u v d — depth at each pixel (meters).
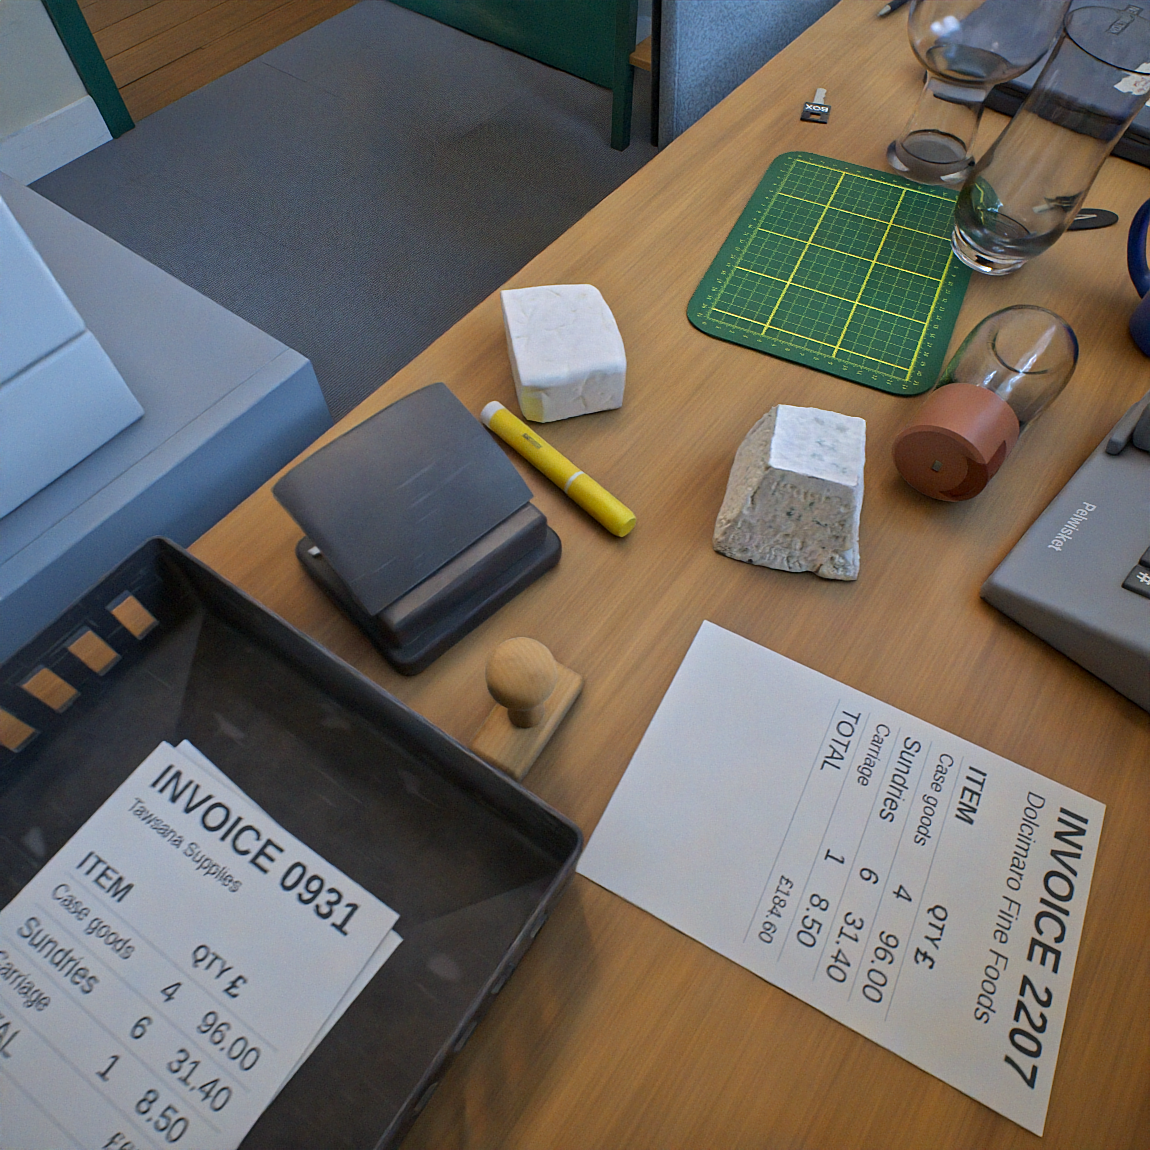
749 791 0.385
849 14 0.793
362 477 0.400
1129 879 0.366
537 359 0.483
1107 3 0.750
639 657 0.423
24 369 0.470
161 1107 0.313
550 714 0.388
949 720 0.406
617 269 0.588
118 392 0.523
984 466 0.435
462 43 2.220
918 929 0.353
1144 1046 0.331
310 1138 0.310
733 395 0.523
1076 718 0.407
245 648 0.420
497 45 2.216
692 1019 0.335
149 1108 0.313
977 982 0.342
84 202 1.833
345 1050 0.326
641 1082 0.324
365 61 2.167
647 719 0.405
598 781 0.388
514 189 1.868
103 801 0.378
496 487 0.419
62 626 0.364
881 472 0.490
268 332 1.612
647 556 0.457
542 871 0.362
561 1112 0.318
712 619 0.435
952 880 0.364
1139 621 0.393
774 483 0.419
